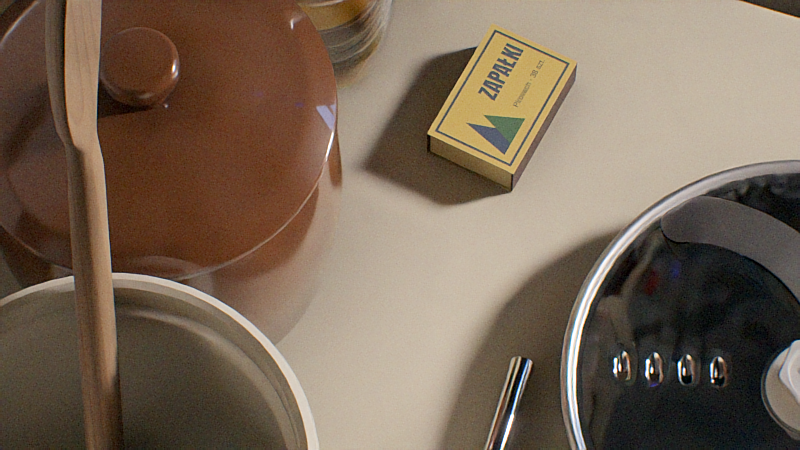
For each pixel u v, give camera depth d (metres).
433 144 0.873
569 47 0.899
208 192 0.745
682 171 0.874
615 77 0.893
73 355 0.710
